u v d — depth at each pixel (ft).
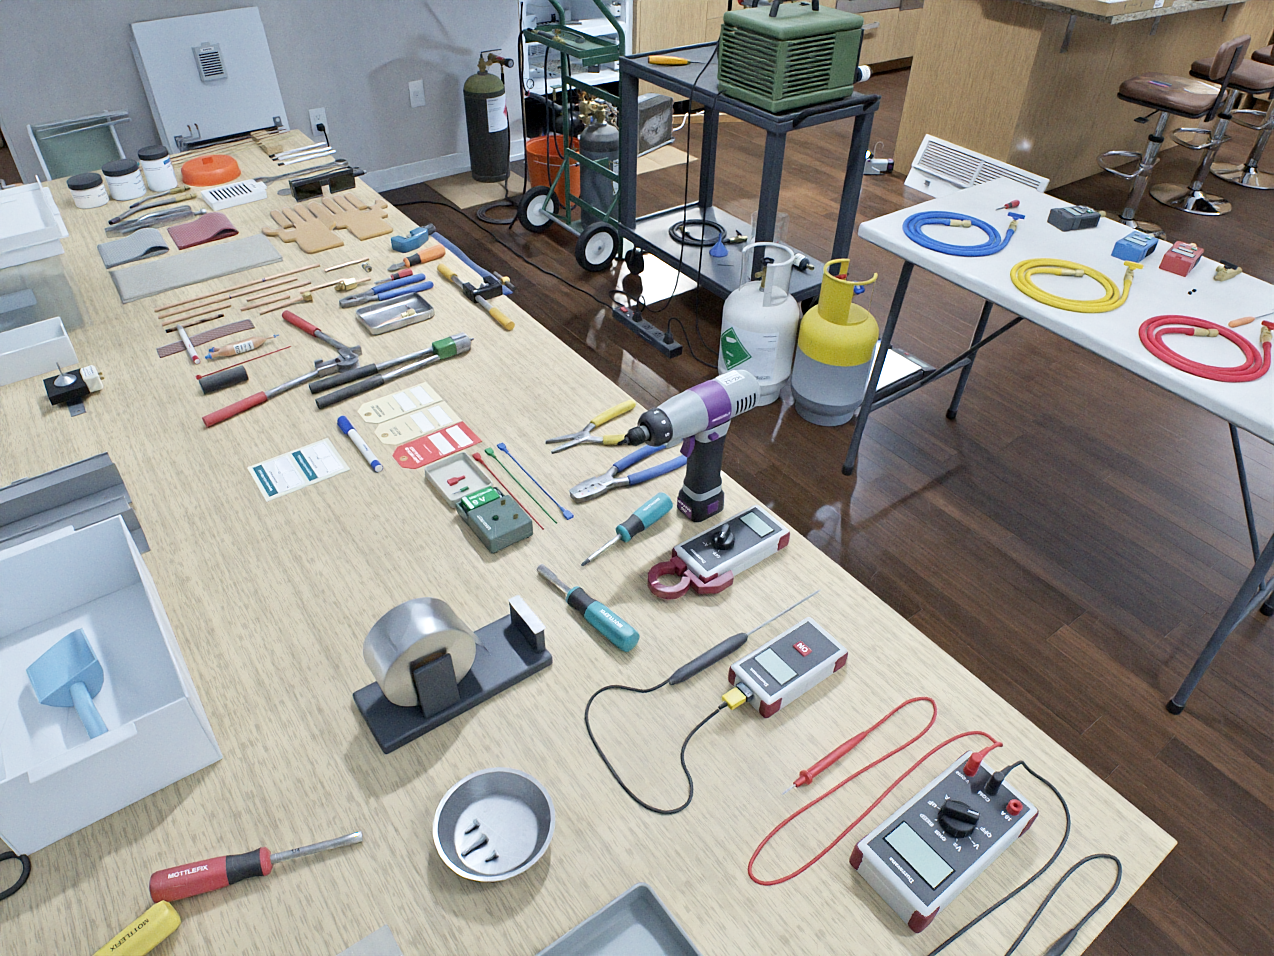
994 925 2.397
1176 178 14.439
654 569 3.358
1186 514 7.710
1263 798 5.519
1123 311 5.632
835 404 8.361
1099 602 6.861
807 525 7.497
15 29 9.351
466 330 4.853
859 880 2.497
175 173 6.638
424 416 4.210
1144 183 12.074
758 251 8.742
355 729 2.854
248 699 2.931
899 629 3.241
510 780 2.642
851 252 11.724
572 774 2.748
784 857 2.549
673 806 2.670
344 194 6.275
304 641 3.133
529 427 4.165
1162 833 2.614
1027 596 6.900
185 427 4.109
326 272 5.368
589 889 2.463
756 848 2.569
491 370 4.543
